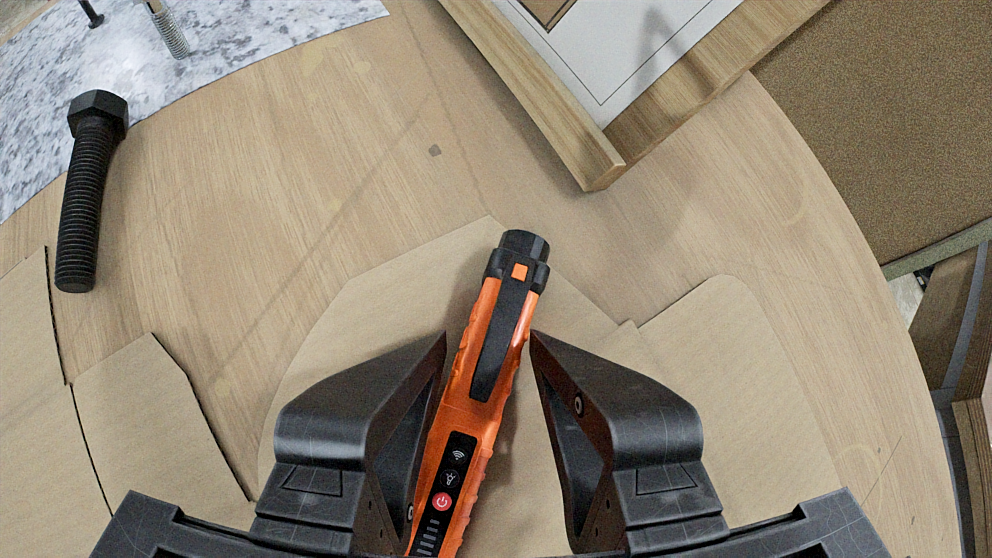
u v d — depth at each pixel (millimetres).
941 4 167
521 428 144
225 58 177
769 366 169
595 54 160
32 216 130
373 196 166
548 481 139
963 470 215
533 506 135
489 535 130
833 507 54
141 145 155
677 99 143
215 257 146
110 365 120
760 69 401
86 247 121
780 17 106
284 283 149
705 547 53
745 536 55
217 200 154
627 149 164
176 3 188
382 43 195
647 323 165
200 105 167
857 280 204
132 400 119
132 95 161
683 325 168
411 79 189
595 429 77
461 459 117
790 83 374
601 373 95
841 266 204
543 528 133
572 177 185
